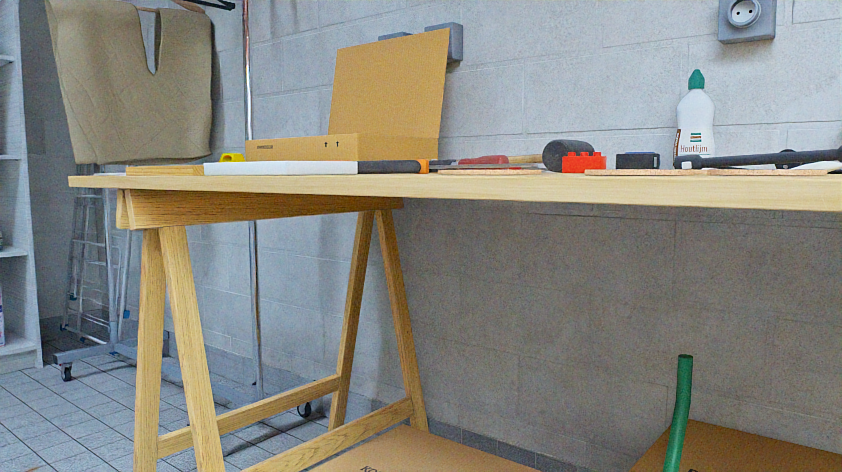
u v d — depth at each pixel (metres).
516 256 1.368
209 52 2.012
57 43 1.720
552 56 1.270
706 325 1.119
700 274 1.118
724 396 1.110
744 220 1.063
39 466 1.508
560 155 1.001
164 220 1.038
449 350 1.515
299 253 1.858
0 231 2.422
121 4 1.830
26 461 1.534
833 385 0.994
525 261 1.355
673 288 1.153
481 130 1.397
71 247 2.680
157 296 1.123
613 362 1.242
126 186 0.965
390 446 1.204
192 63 1.985
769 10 0.968
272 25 1.844
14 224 2.301
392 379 1.650
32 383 2.110
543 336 1.341
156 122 1.914
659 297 1.172
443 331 1.522
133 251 2.566
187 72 1.979
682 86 1.110
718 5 1.057
